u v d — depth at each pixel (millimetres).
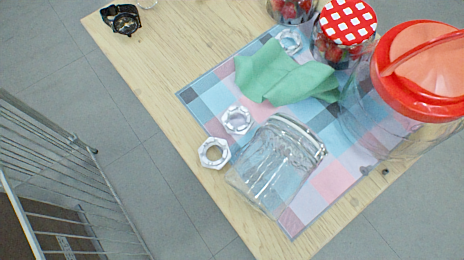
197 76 599
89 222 1132
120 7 644
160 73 603
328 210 506
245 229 497
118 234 1116
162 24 645
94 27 644
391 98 389
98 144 1239
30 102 1311
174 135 556
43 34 1436
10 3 1503
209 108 573
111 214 1141
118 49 624
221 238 1105
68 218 1046
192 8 659
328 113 566
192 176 1187
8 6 1497
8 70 1369
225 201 513
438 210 1131
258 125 559
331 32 530
